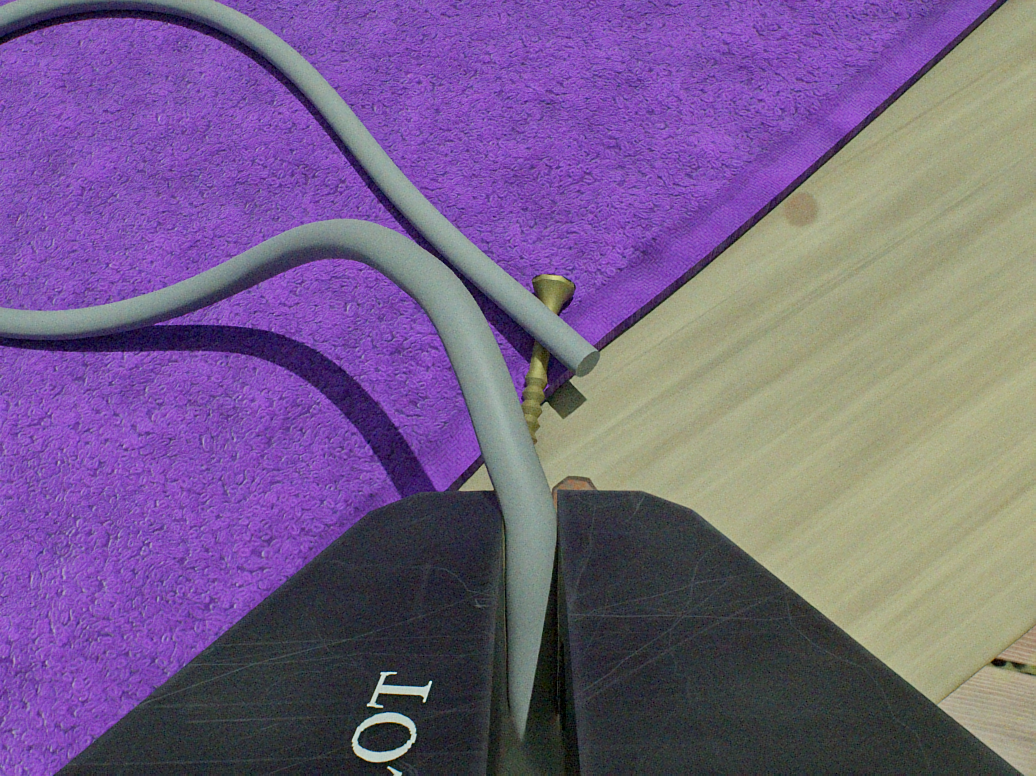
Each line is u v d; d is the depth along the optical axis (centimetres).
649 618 6.9
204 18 19.4
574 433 14.9
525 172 17.0
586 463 14.6
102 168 18.2
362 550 8.1
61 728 13.1
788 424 14.6
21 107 19.3
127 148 18.4
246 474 14.7
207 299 14.7
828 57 17.6
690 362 15.3
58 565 14.3
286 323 16.0
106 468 15.0
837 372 14.9
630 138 17.1
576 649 6.5
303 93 18.2
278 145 18.0
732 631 6.7
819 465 14.2
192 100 18.8
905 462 14.1
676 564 7.8
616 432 14.8
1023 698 82.2
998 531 13.5
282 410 15.1
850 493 14.0
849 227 16.2
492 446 8.7
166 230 17.2
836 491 14.0
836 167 16.9
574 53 18.3
